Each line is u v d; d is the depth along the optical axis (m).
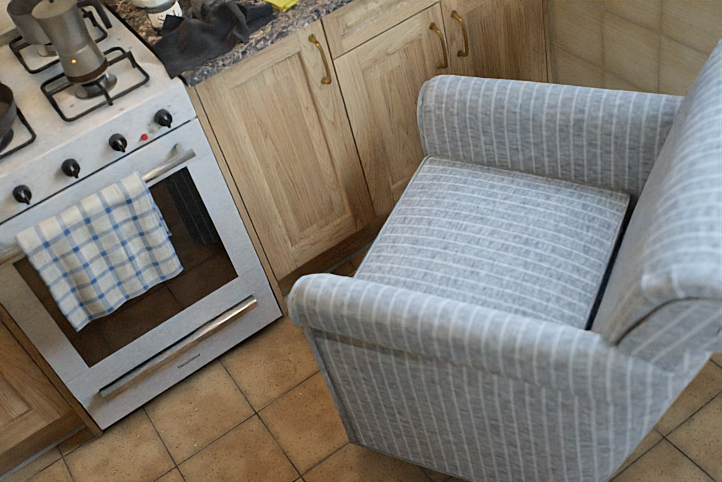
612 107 1.915
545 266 1.871
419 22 2.246
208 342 2.385
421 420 1.901
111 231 1.917
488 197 2.041
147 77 1.918
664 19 2.117
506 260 1.890
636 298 1.339
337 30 2.113
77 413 2.379
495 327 1.538
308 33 2.070
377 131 2.368
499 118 2.045
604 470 1.784
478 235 1.953
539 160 2.081
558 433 1.686
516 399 1.665
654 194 1.583
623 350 1.435
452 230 1.980
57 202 1.886
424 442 1.974
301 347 2.461
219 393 2.405
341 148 2.324
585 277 1.857
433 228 2.000
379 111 2.339
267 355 2.466
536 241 1.918
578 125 1.959
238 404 2.364
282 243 2.386
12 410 2.170
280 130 2.178
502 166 2.151
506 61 2.508
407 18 2.222
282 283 2.563
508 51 2.491
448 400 1.782
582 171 2.047
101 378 2.222
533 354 1.503
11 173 1.797
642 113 1.886
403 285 1.903
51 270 1.884
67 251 1.879
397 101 2.350
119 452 2.333
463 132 2.124
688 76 2.153
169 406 2.409
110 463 2.313
